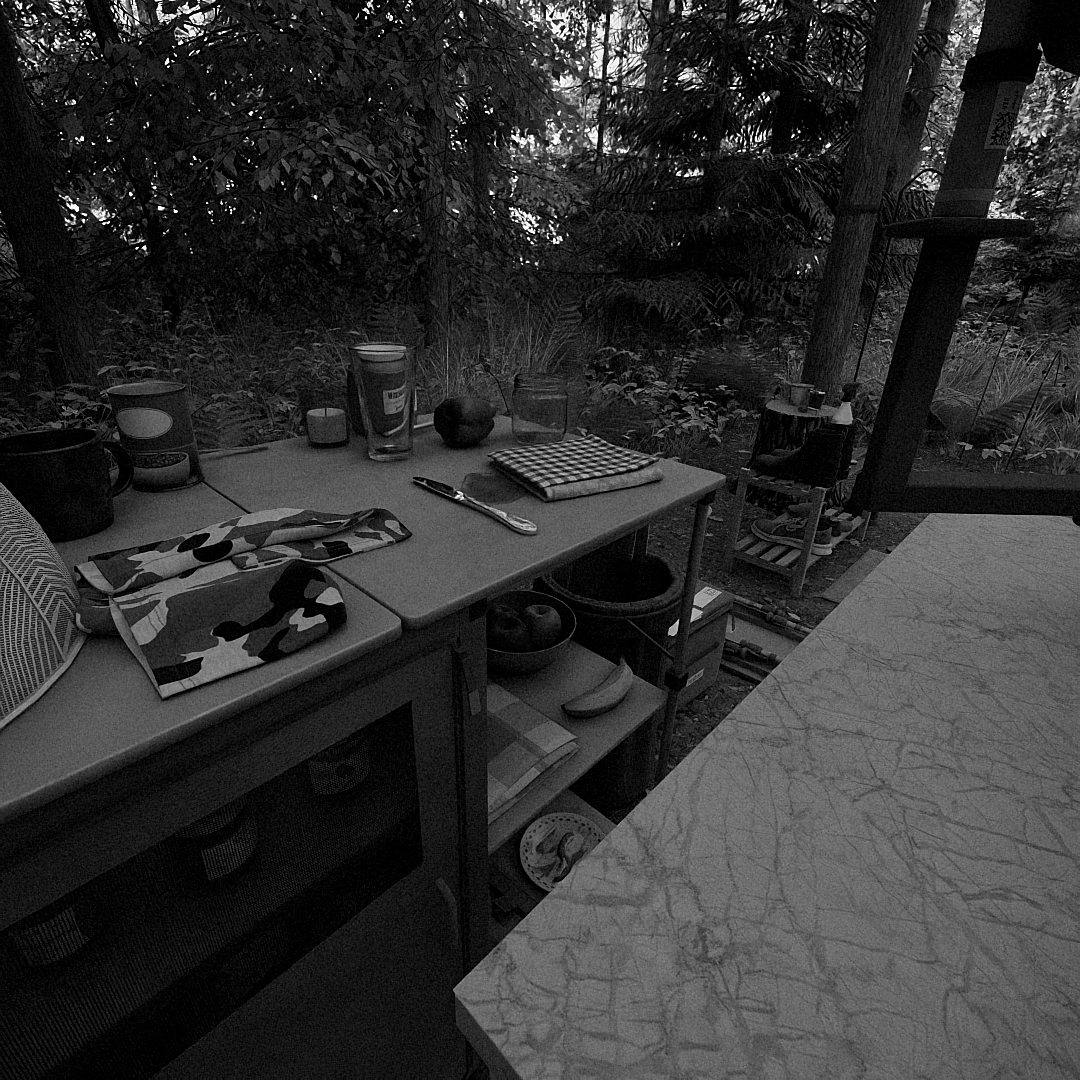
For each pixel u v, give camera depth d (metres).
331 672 0.430
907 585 0.578
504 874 1.048
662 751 0.998
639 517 0.661
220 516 0.626
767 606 1.968
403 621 0.464
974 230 0.329
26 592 0.365
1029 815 0.334
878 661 0.462
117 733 0.340
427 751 0.530
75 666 0.394
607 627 1.081
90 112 2.106
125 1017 0.389
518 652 0.962
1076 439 4.196
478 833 0.641
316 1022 0.529
